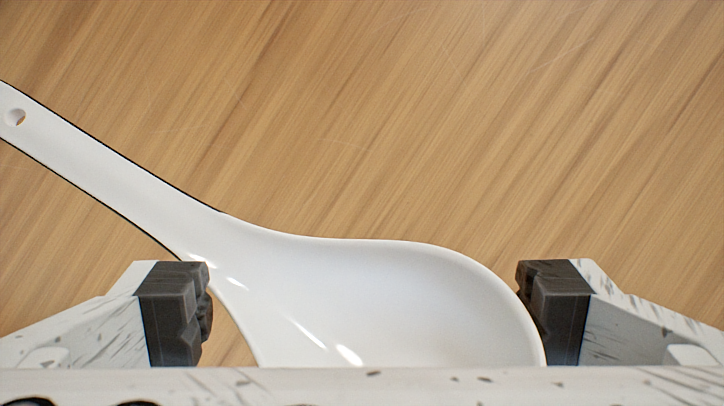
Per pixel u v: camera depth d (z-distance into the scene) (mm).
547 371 65
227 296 118
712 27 209
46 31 223
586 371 65
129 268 108
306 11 217
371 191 216
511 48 213
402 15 215
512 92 213
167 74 221
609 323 95
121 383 63
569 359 104
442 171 215
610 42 211
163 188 122
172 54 220
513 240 213
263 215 219
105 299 96
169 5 220
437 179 215
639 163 211
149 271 107
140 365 101
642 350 91
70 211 223
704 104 209
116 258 222
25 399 59
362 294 124
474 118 214
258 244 122
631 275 211
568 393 60
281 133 218
